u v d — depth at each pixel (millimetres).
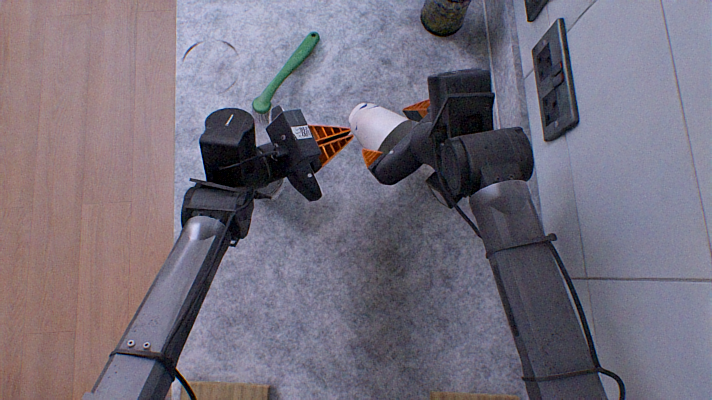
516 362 730
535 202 681
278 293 749
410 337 737
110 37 1818
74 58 1802
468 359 731
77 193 1703
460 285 752
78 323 1618
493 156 402
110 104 1767
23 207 1693
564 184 602
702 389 384
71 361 1594
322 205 776
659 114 417
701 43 365
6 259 1658
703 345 380
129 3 1846
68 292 1637
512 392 722
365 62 824
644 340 456
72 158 1728
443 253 762
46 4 1844
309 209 775
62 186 1708
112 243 1670
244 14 840
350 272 756
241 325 740
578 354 340
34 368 1590
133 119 1756
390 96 812
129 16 1835
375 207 776
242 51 827
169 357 371
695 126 376
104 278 1647
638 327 464
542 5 629
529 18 663
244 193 513
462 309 745
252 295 748
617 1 469
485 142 407
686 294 396
